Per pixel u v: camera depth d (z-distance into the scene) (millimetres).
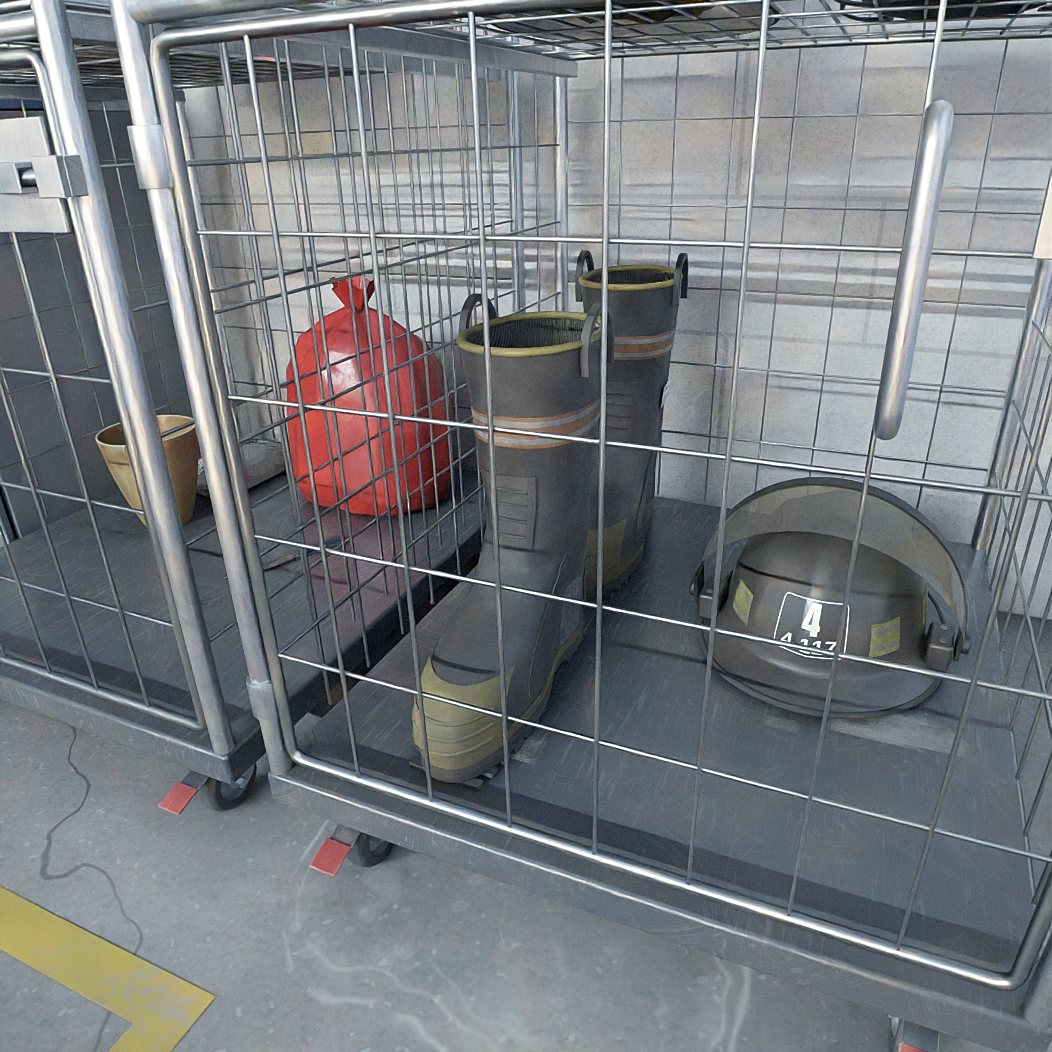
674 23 759
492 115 1260
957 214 1064
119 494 1418
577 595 910
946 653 864
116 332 618
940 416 1178
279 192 1475
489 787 757
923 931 606
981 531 1142
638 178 1211
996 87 990
